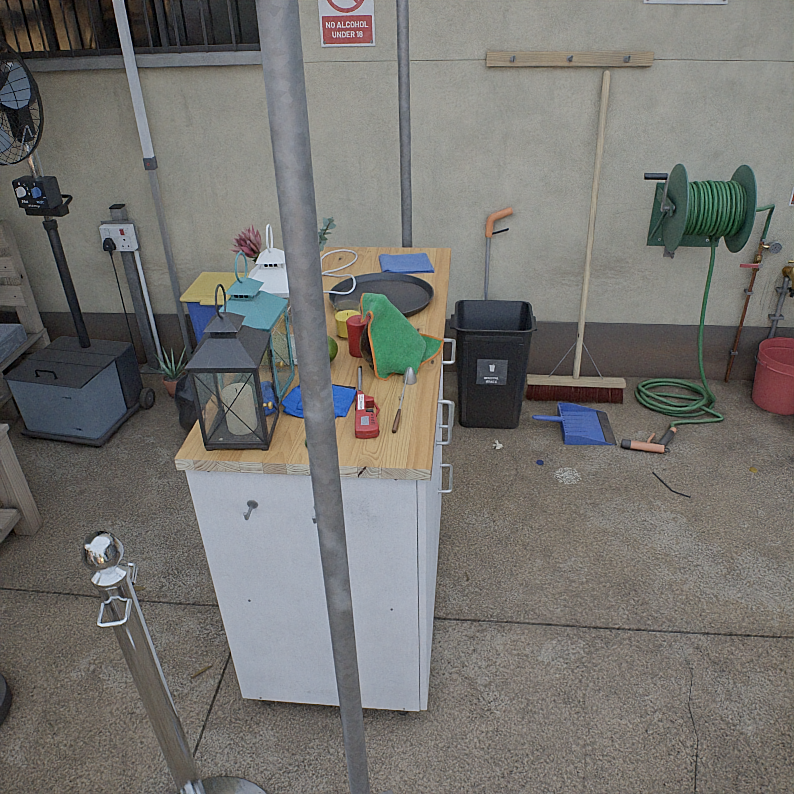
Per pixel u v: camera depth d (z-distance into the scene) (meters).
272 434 1.408
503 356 2.730
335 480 0.973
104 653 2.018
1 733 1.802
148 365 3.411
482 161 2.810
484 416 2.908
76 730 1.809
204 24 2.663
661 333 3.135
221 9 2.673
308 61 2.664
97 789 1.675
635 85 2.601
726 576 2.214
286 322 1.524
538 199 2.873
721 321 3.088
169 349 3.429
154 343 3.363
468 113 2.715
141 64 2.690
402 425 1.443
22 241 3.194
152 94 2.783
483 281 3.094
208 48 2.735
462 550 2.346
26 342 3.139
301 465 1.341
